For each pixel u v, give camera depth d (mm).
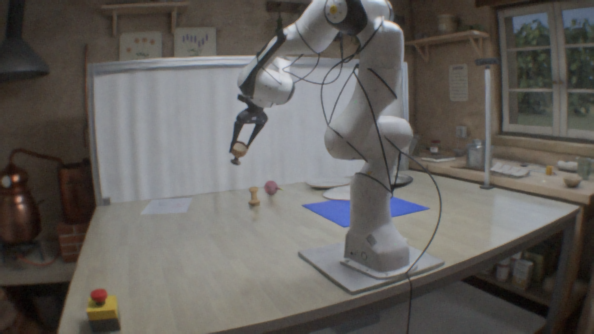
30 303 1998
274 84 1164
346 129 932
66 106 2162
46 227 2152
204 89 1921
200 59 1843
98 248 1133
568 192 1533
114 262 1029
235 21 2639
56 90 2113
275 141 2124
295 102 2148
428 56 3195
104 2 2188
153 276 955
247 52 2695
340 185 1975
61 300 1865
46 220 2145
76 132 2209
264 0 2700
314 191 1971
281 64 1216
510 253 1145
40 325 1809
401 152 986
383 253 933
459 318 1685
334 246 1159
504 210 1453
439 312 1769
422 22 3229
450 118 3061
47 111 2103
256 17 2697
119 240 1225
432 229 1300
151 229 1363
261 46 2742
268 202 1770
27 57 1630
